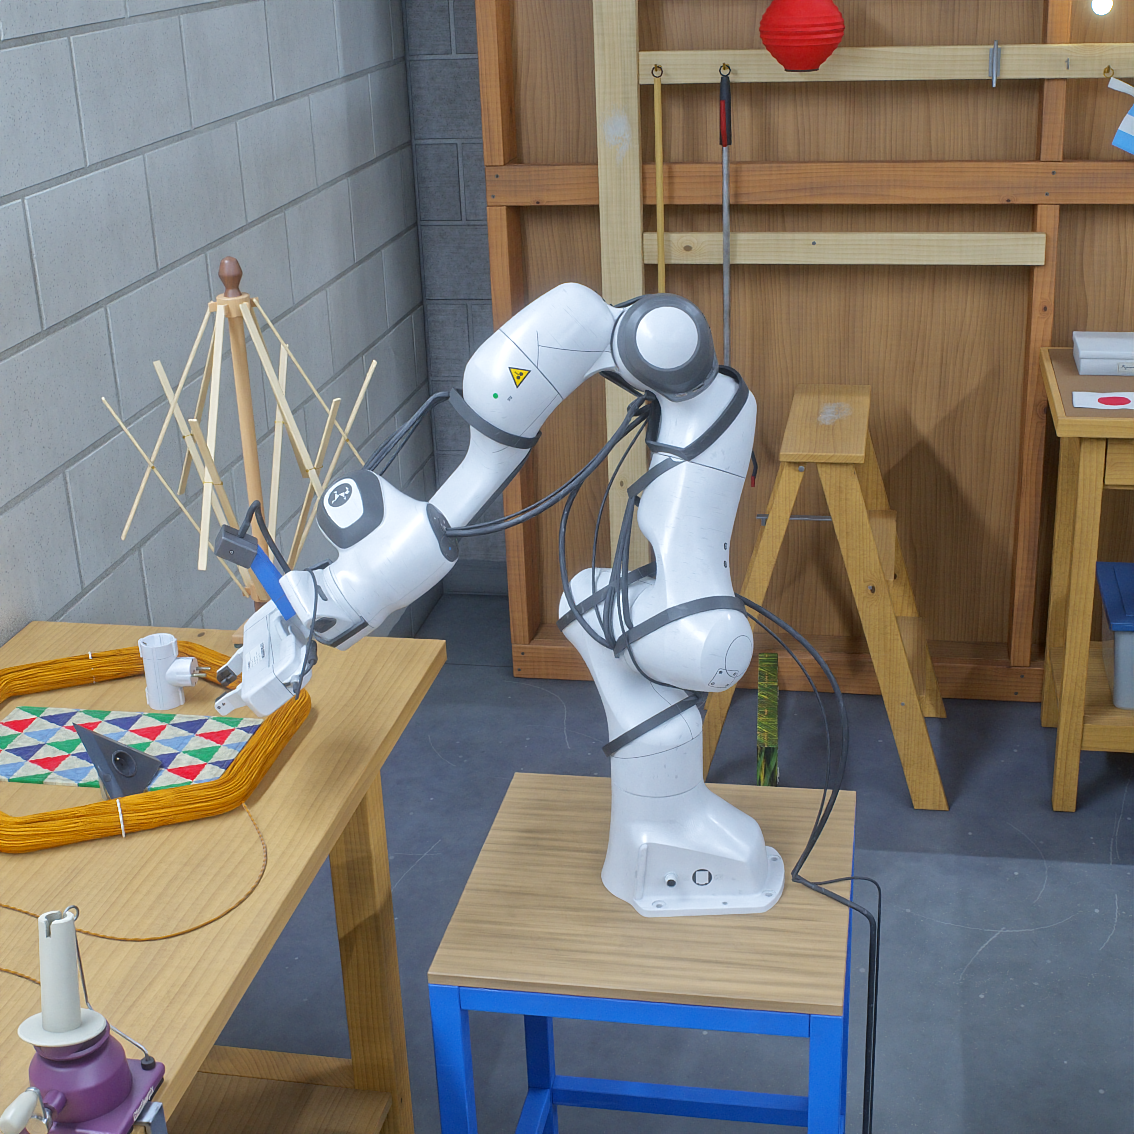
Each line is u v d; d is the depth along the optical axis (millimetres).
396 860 3365
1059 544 3607
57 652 2314
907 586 3733
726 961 1908
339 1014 2903
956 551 3927
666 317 1837
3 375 2325
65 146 2471
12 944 1658
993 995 2874
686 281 3815
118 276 2656
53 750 2034
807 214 3707
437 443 4480
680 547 1896
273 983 2995
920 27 3515
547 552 4132
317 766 1979
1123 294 3636
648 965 1907
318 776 1956
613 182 3591
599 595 1942
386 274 4028
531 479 4048
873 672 3935
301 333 3477
